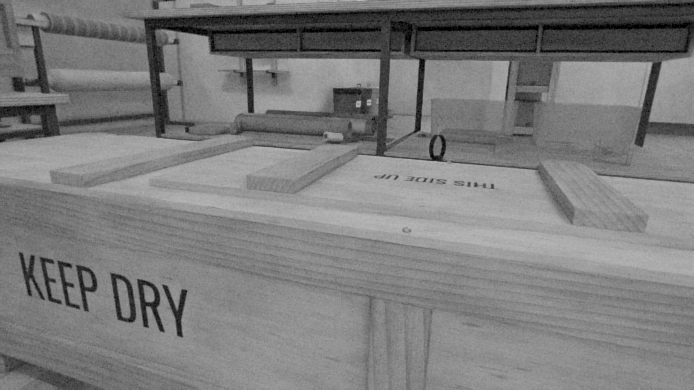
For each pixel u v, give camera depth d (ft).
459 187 1.938
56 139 3.291
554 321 1.343
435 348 1.588
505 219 1.514
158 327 2.080
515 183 2.046
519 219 1.502
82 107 12.826
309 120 8.347
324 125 8.199
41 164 2.377
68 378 2.543
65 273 2.218
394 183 1.980
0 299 2.492
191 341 2.029
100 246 2.069
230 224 1.676
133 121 14.724
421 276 1.457
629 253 1.321
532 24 7.055
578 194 1.611
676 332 1.230
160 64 15.472
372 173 2.180
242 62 15.475
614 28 7.261
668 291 1.208
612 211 1.404
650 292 1.225
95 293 2.178
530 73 13.471
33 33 9.161
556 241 1.406
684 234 1.391
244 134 8.336
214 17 7.093
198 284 1.912
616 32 6.733
